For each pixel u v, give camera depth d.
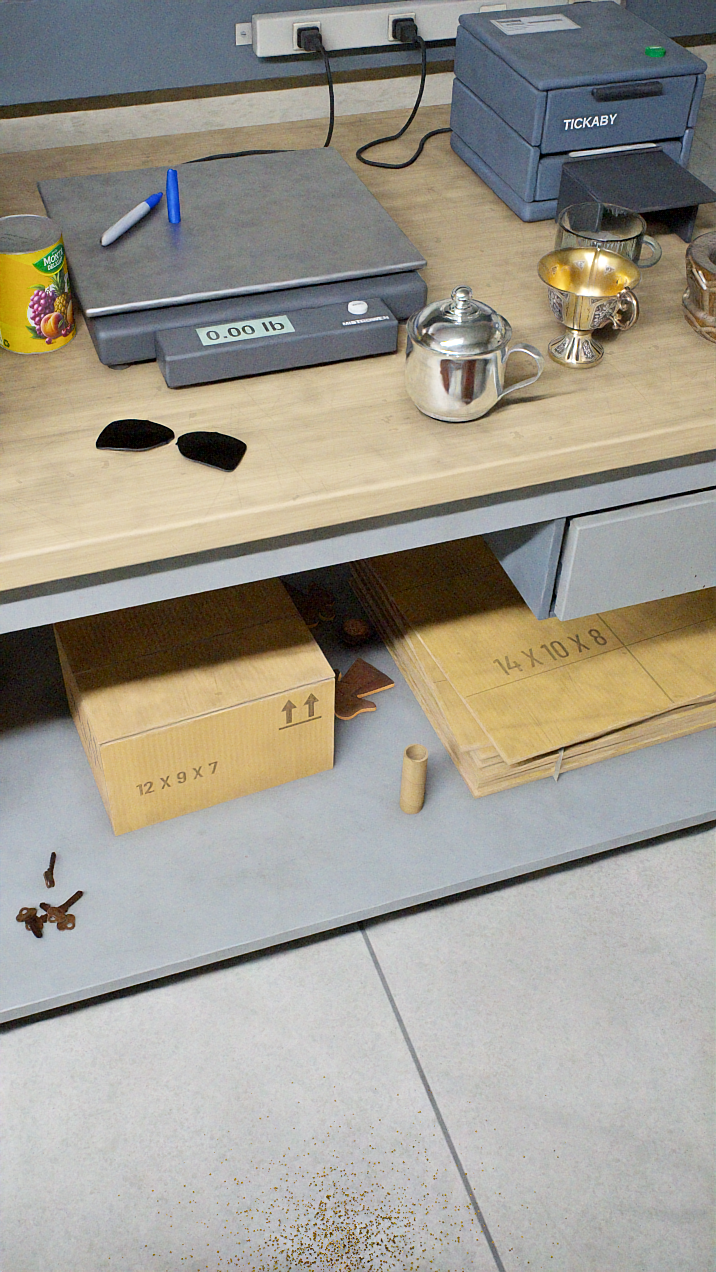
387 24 1.493
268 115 1.584
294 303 1.151
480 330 1.030
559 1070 1.614
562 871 1.841
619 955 1.740
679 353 1.185
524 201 1.364
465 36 1.406
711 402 1.125
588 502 1.162
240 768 1.585
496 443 1.071
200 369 1.103
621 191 1.287
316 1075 1.602
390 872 1.543
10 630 1.035
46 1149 1.525
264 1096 1.580
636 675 1.655
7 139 1.498
